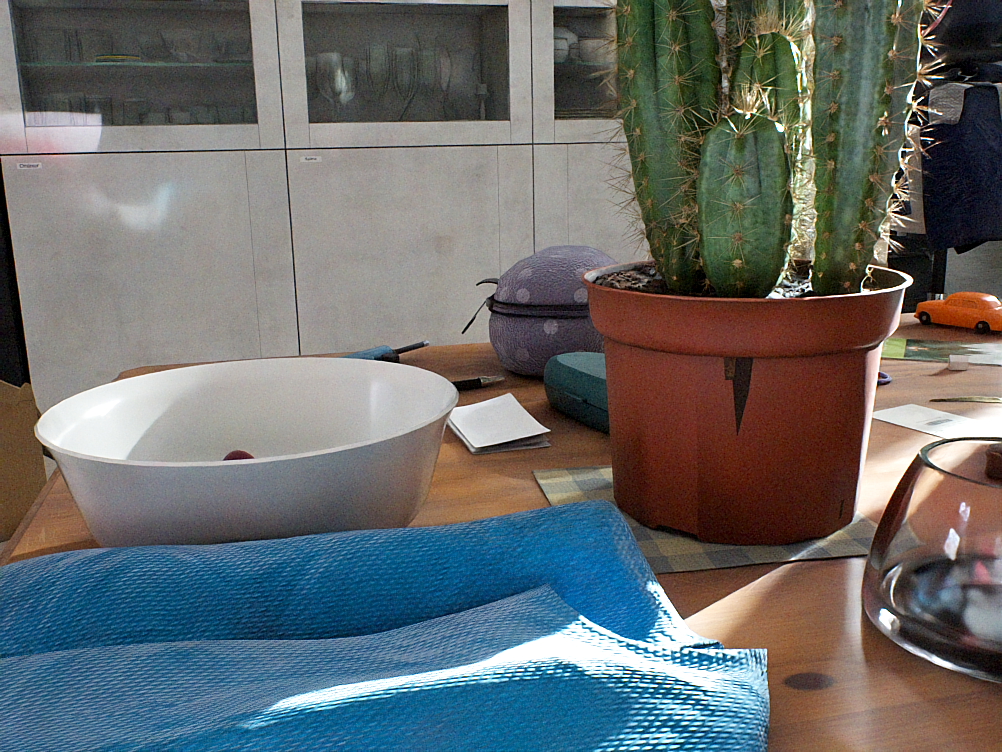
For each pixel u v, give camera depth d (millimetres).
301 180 2243
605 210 2472
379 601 352
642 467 498
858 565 459
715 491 476
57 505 562
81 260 2145
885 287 520
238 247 2234
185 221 2189
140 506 397
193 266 2215
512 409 710
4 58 2020
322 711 279
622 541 382
